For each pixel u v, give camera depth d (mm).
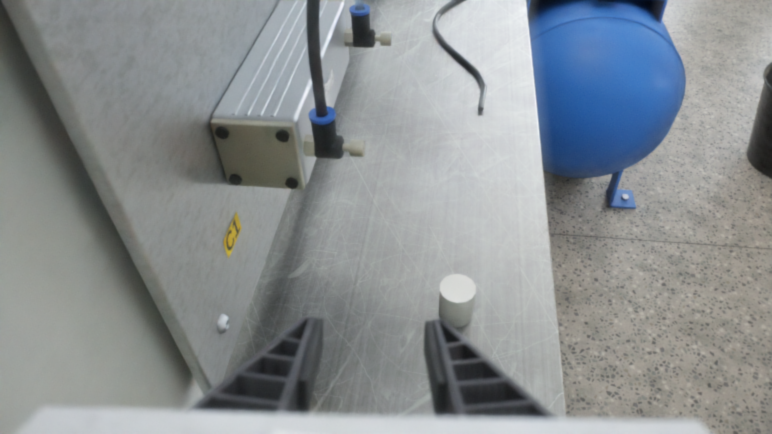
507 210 474
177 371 315
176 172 258
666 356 1254
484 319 399
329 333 396
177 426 58
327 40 340
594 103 1141
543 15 1217
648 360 1249
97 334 240
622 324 1318
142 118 227
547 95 1168
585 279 1415
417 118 571
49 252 208
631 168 1701
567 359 1260
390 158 528
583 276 1422
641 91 1127
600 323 1322
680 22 2330
